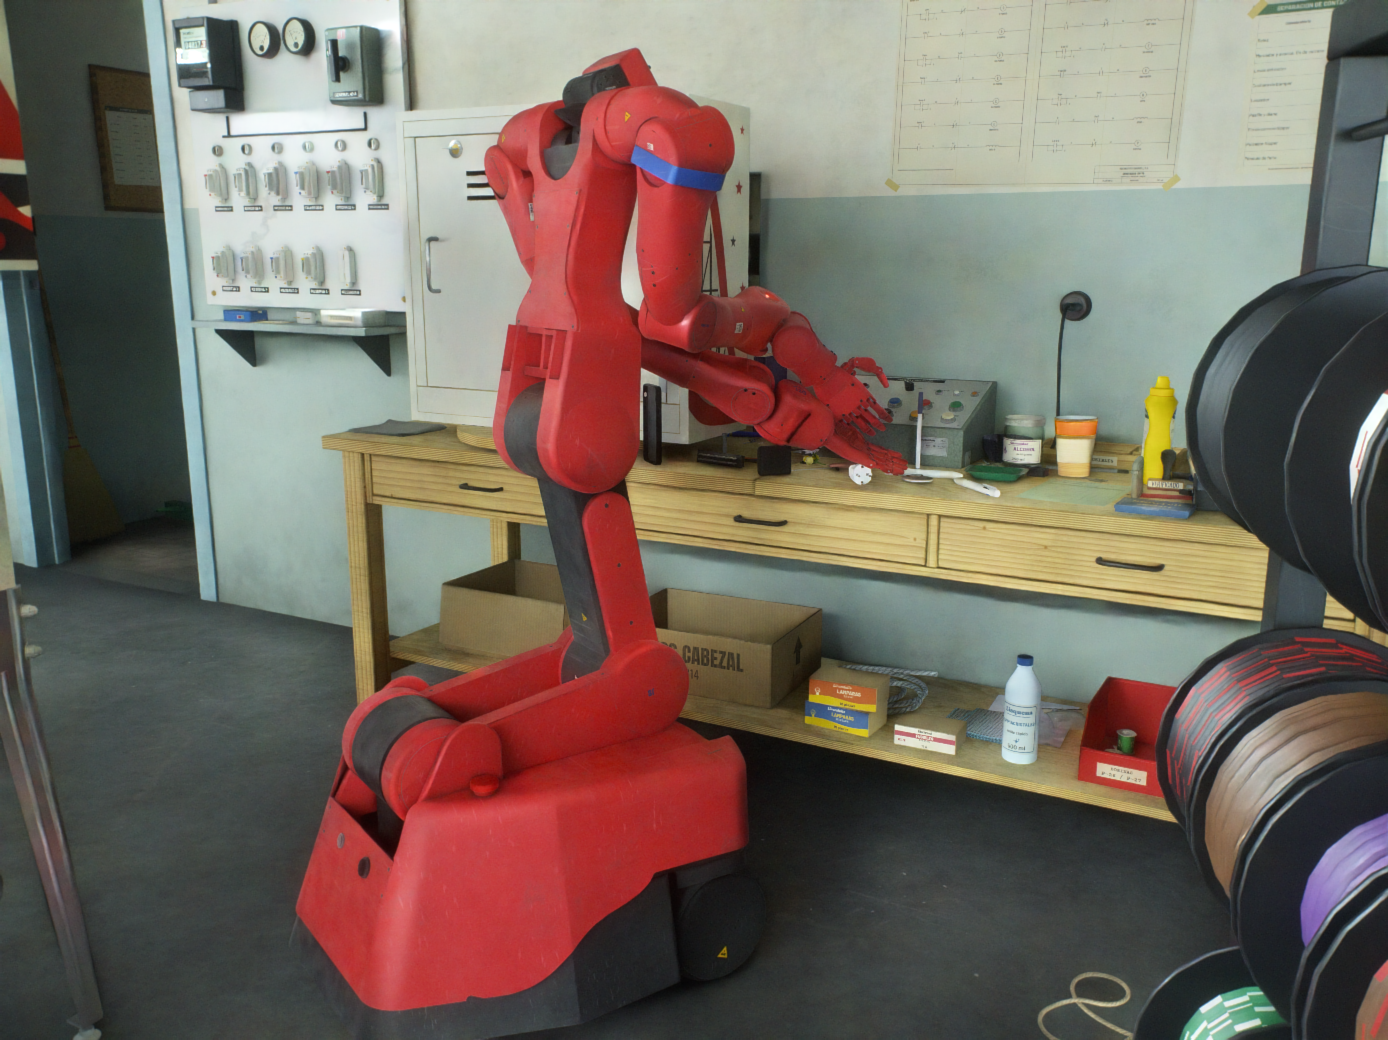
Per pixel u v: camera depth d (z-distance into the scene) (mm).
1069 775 2224
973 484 2144
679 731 1951
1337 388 461
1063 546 2032
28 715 1678
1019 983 1937
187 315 3824
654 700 1945
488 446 2515
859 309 2765
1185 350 2452
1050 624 2690
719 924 1904
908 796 2594
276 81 3422
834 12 2667
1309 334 547
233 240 3622
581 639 1990
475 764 1745
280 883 2236
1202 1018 693
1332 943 427
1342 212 620
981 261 2613
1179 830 2452
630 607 1928
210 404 3868
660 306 1740
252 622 3801
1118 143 2440
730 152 1631
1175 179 2401
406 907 1677
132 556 4619
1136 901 2184
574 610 1973
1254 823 516
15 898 2193
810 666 2729
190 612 3906
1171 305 2449
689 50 2849
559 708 1843
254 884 2233
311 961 1853
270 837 2411
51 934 2078
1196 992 698
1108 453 2370
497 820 1702
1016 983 1937
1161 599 1972
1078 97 2460
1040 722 2473
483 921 1696
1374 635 1827
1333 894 486
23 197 1523
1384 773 492
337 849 1843
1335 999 430
